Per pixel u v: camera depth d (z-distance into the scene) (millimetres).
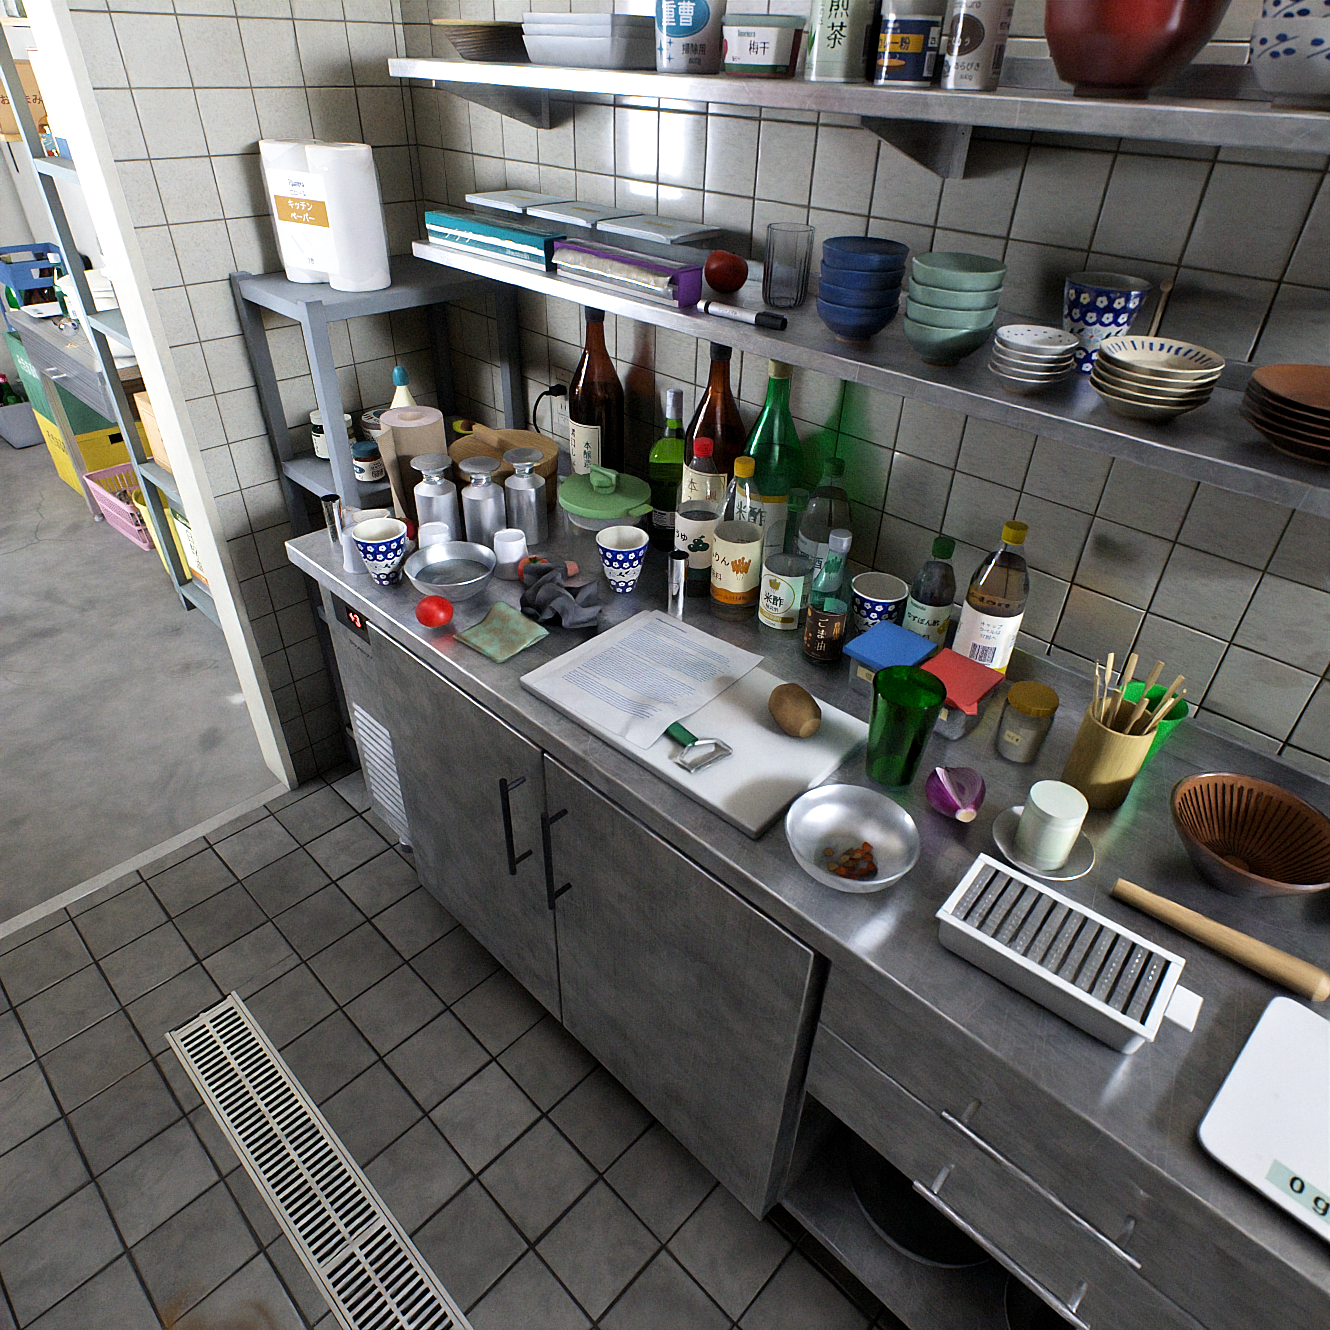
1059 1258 928
